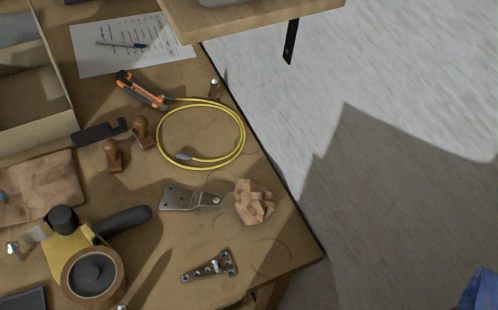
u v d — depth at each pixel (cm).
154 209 86.5
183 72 109.4
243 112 103.9
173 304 76.0
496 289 27.5
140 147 95.0
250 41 86.4
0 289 75.3
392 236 61.6
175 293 77.2
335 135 67.3
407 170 53.8
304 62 69.0
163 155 94.3
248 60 90.5
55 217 78.0
